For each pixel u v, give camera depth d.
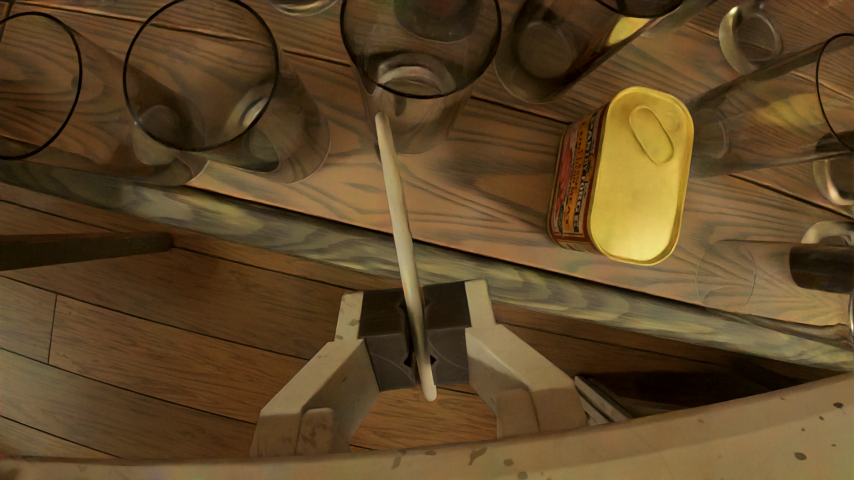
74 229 0.714
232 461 0.061
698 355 0.829
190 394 0.740
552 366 0.079
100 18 0.297
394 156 0.106
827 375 0.865
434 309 0.096
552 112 0.331
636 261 0.255
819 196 0.357
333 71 0.315
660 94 0.253
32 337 0.708
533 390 0.075
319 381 0.081
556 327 0.800
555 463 0.056
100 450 0.724
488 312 0.093
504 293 0.330
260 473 0.058
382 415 0.773
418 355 0.107
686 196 0.343
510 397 0.074
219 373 0.744
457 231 0.326
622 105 0.253
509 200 0.329
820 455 0.050
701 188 0.344
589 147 0.271
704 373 0.832
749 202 0.349
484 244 0.328
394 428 0.775
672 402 0.826
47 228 0.709
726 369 0.837
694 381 0.830
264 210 0.314
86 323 0.719
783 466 0.050
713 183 0.345
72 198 0.300
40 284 0.709
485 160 0.327
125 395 0.728
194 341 0.739
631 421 0.061
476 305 0.096
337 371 0.084
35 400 0.710
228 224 0.310
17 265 0.389
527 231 0.331
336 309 0.762
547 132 0.331
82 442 0.720
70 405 0.717
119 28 0.299
